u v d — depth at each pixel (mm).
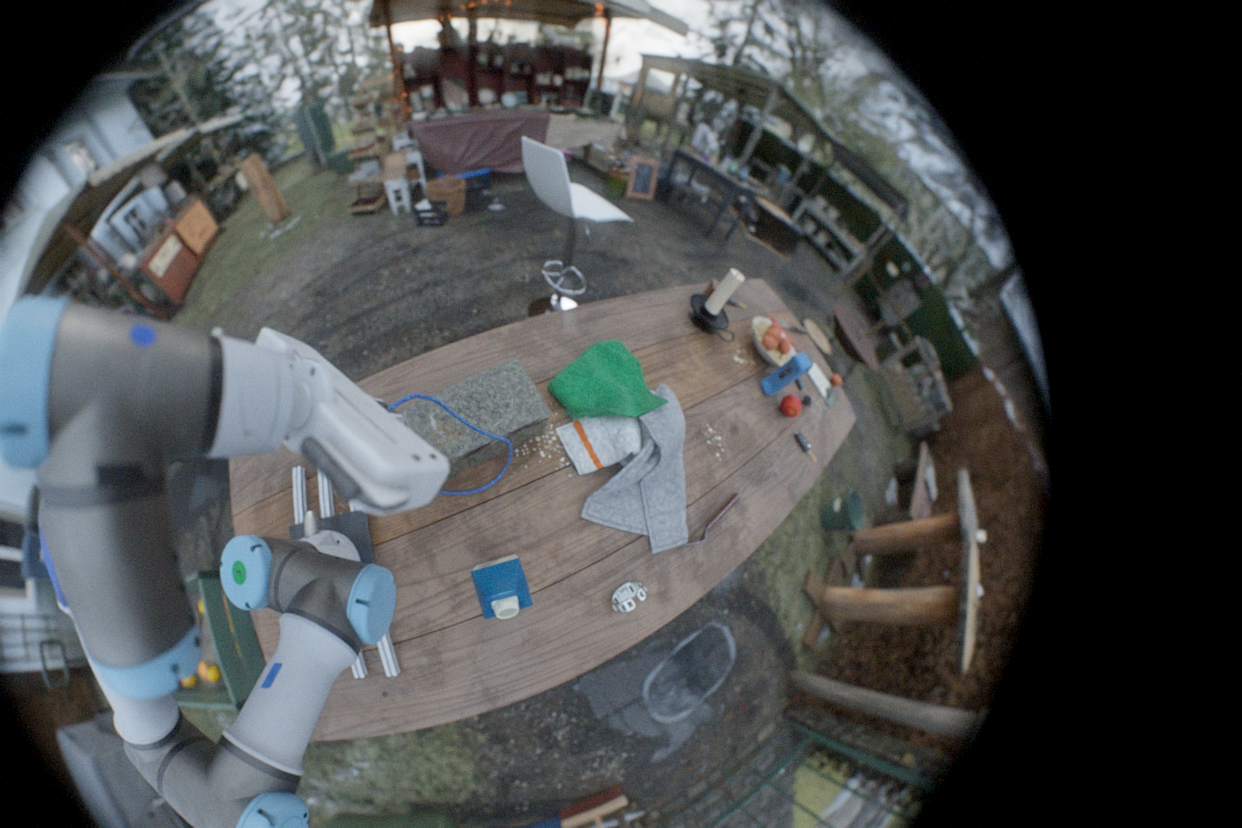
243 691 528
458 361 568
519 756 847
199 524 1167
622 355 547
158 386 54
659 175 2015
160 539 59
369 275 1751
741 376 567
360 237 1966
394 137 1492
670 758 778
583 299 1625
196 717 714
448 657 395
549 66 1307
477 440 421
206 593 603
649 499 467
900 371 1084
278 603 224
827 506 1092
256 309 1737
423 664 389
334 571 247
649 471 459
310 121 2160
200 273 2222
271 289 1811
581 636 404
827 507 1088
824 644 857
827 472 1232
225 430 90
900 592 415
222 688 627
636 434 465
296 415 154
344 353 1511
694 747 783
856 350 1112
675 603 413
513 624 414
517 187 2240
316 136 2509
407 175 1840
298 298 1725
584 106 1699
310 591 219
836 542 1074
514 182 2295
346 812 647
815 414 537
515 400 442
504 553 451
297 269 1875
